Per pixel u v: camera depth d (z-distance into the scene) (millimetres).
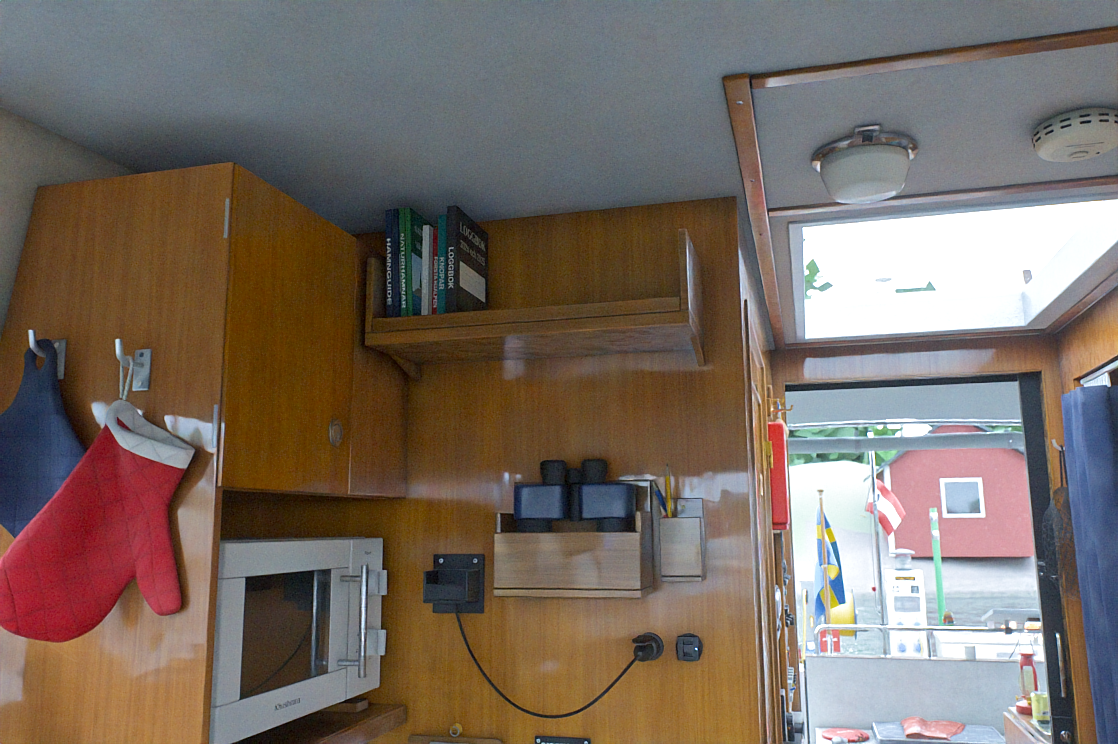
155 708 1024
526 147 1279
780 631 2213
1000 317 2468
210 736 1067
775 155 1315
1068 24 976
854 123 1212
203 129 1211
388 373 1495
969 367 2622
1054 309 2286
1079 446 2275
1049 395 2555
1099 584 2203
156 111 1153
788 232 1663
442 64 1042
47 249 1171
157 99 1120
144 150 1278
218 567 1100
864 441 4882
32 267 1172
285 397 1194
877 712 4750
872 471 5008
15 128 1156
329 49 1004
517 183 1413
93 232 1156
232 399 1082
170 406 1083
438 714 1465
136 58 1017
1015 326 2456
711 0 919
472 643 1469
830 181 1294
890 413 4721
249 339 1122
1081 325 2338
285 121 1190
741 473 1401
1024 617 4692
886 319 2545
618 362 1481
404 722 1467
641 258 1499
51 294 1157
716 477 1410
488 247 1575
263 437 1140
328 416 1299
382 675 1500
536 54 1023
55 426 1089
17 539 994
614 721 1391
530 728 1423
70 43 982
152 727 1021
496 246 1572
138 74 1054
